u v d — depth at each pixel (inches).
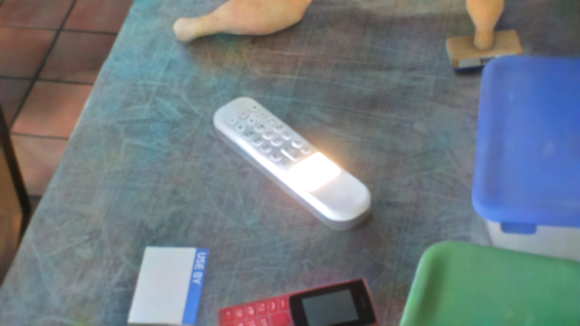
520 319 35.81
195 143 45.65
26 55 106.20
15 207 90.70
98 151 45.72
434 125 45.44
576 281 36.59
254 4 48.53
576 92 41.90
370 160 44.48
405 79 47.19
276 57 48.53
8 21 109.46
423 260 37.35
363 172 44.11
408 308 36.19
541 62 42.83
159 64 48.72
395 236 42.03
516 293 36.44
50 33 107.96
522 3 49.71
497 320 35.84
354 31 49.26
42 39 107.49
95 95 47.77
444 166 44.04
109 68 48.76
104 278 41.66
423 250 41.54
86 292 41.31
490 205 38.63
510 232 38.42
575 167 39.62
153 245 42.49
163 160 45.18
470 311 36.12
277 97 47.01
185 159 45.14
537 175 39.50
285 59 48.42
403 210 42.79
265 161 43.68
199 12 50.70
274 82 47.58
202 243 42.40
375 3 50.33
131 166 45.09
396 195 43.27
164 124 46.44
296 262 41.56
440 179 43.64
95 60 105.16
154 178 44.61
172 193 44.05
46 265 42.21
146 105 47.20
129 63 48.88
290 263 41.55
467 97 46.31
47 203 44.14
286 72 47.91
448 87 46.74
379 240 41.96
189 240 42.53
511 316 35.90
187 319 40.17
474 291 36.59
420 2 50.18
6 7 110.79
